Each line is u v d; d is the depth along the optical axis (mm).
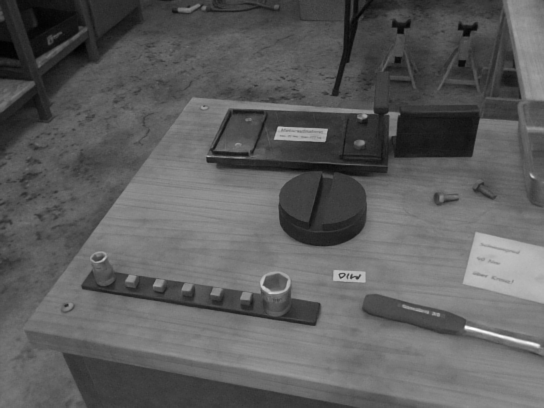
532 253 547
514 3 1256
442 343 471
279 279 498
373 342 475
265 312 499
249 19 3381
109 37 3269
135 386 531
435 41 2997
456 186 637
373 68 2782
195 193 651
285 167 679
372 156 638
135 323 504
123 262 567
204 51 3045
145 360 491
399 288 521
